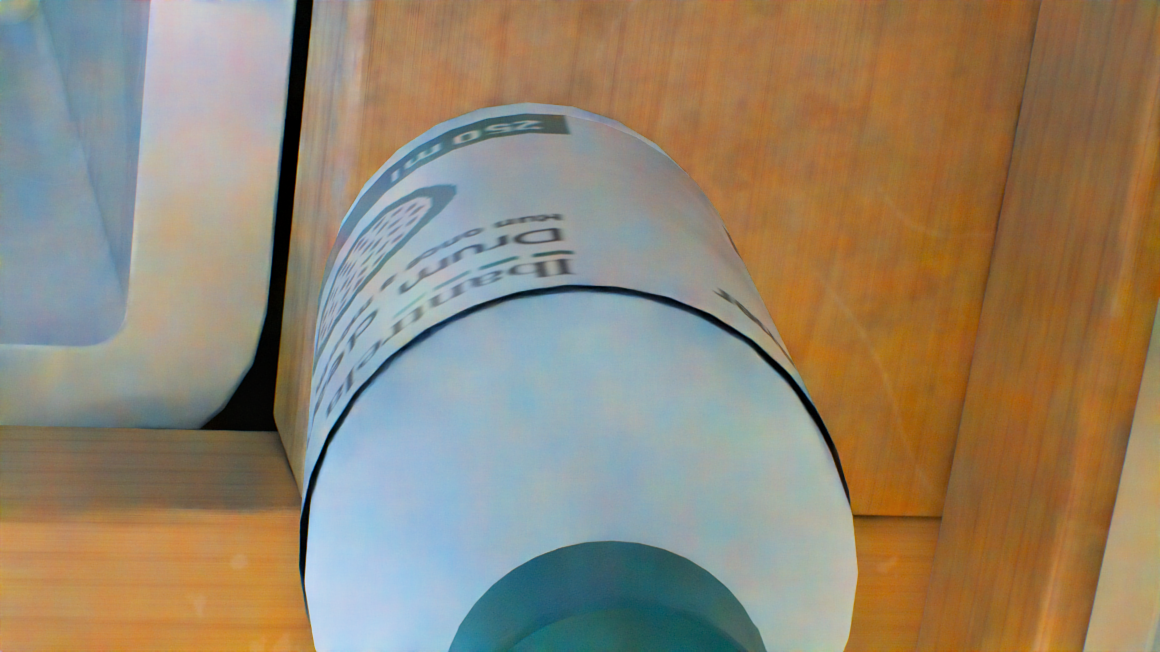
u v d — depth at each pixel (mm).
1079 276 468
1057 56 479
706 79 480
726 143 485
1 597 485
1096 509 472
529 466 269
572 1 469
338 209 474
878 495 519
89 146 584
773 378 289
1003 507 495
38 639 490
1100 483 470
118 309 522
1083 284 467
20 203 582
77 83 610
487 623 251
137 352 518
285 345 513
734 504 272
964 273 506
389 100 468
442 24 465
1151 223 454
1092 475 469
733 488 273
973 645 506
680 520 267
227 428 562
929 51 488
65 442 509
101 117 564
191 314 518
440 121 471
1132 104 452
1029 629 483
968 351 512
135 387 521
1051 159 480
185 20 497
